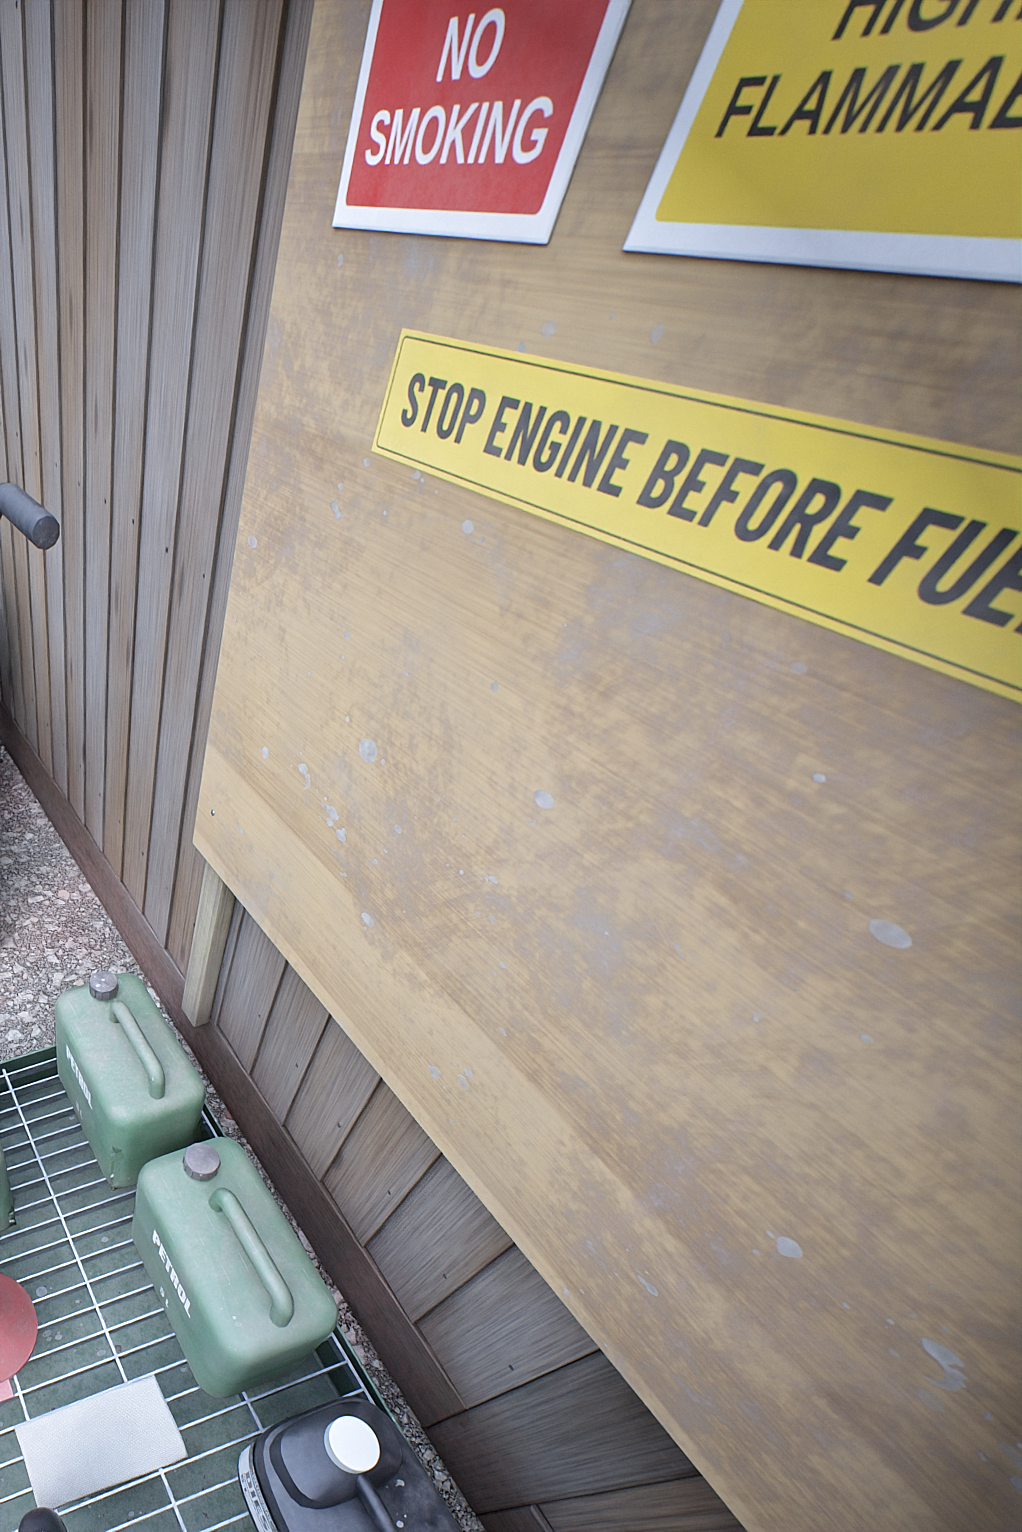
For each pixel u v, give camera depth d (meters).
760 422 0.338
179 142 0.722
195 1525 0.955
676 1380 0.534
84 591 1.274
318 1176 1.075
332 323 0.551
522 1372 0.767
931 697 0.312
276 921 0.885
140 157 0.784
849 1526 0.447
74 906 1.728
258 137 0.624
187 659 1.000
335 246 0.528
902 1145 0.367
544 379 0.421
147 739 1.202
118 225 0.861
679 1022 0.455
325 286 0.547
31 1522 0.732
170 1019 1.492
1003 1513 0.372
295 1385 0.963
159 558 0.994
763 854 0.387
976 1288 0.356
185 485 0.889
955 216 0.269
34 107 0.964
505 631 0.490
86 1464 0.908
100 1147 1.097
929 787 0.321
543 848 0.510
